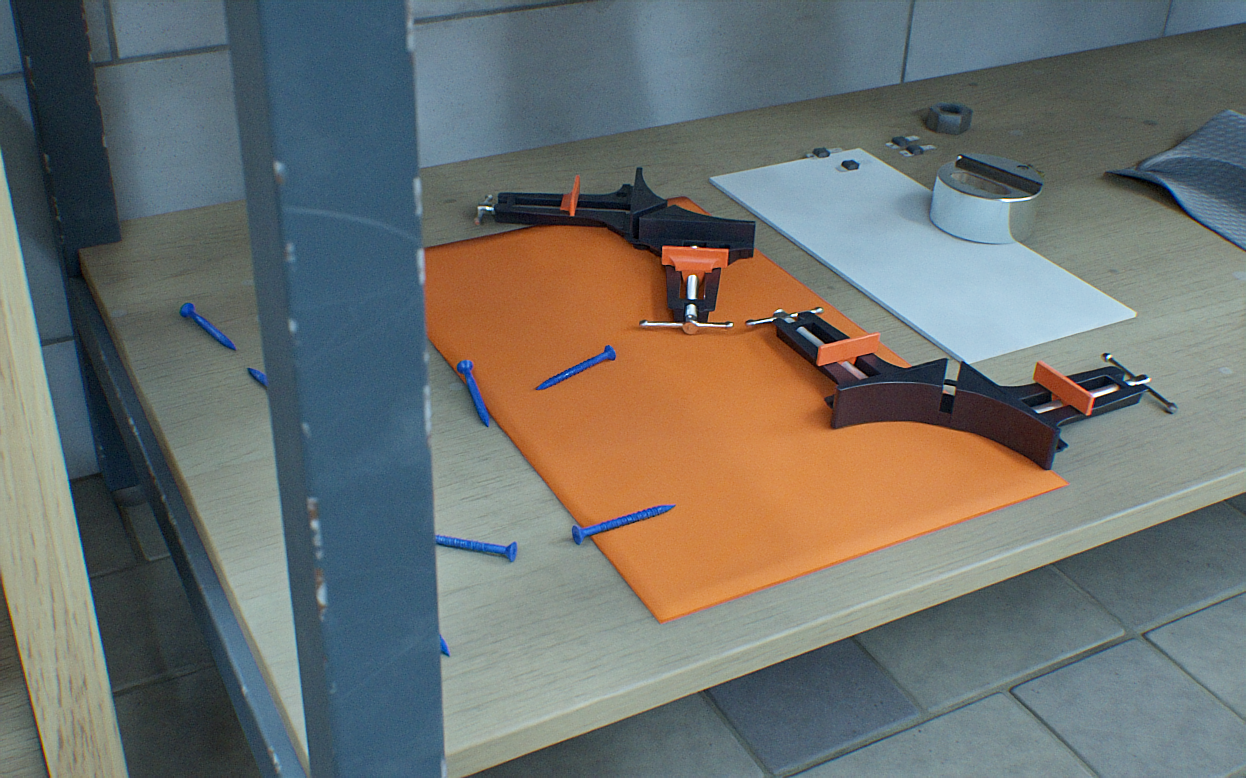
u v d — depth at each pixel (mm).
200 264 949
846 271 953
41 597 636
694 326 872
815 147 1145
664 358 853
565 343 866
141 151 1015
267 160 371
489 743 594
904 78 1317
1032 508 737
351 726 469
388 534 438
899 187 1073
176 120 1016
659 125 1213
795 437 784
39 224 1006
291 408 412
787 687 934
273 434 444
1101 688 940
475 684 619
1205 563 1055
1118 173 1096
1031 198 982
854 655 961
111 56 976
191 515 740
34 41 888
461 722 600
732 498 735
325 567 433
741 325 888
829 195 1058
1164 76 1308
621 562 688
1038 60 1338
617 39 1154
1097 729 908
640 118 1201
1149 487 755
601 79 1165
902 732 902
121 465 1056
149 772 861
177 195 1043
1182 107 1240
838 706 920
